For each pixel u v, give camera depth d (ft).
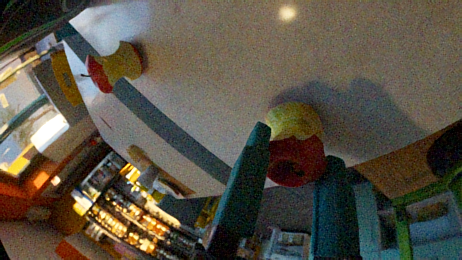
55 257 3.445
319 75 0.357
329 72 0.340
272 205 7.432
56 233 5.243
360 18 0.226
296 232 9.270
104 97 1.027
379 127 0.366
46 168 5.087
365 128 0.391
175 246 10.934
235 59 0.422
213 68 0.471
